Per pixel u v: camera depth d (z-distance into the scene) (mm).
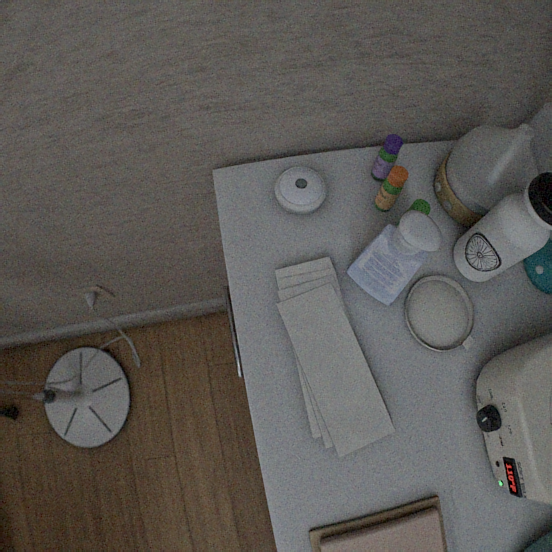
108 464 1186
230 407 1259
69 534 1091
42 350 1318
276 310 449
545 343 337
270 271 465
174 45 320
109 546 1084
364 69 397
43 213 544
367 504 375
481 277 432
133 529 1111
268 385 421
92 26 273
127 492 1155
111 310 1146
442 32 345
